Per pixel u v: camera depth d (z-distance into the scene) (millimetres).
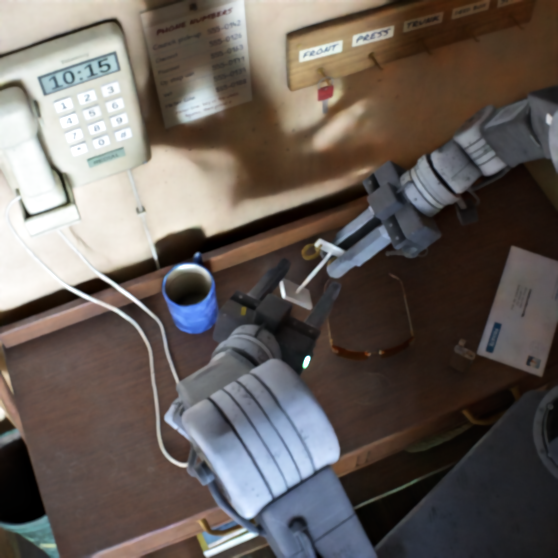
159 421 1169
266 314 870
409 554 824
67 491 1115
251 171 1203
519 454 880
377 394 1190
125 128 959
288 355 876
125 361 1225
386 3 1019
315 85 1100
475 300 1271
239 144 1139
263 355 843
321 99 1075
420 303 1270
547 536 829
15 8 798
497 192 1384
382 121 1231
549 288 1278
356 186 1353
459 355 1167
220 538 1517
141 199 1150
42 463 1138
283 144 1180
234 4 914
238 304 902
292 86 1058
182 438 1158
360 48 1047
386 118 1228
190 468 561
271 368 550
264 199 1276
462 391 1189
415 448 1663
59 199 947
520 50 1217
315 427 526
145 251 1260
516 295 1272
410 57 1129
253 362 839
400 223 964
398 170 997
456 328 1245
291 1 953
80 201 1098
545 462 872
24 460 1590
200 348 1235
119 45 853
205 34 934
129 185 1114
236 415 523
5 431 1567
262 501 525
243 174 1201
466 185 934
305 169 1254
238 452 511
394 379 1202
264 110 1101
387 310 1265
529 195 1380
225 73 1000
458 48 1154
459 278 1293
